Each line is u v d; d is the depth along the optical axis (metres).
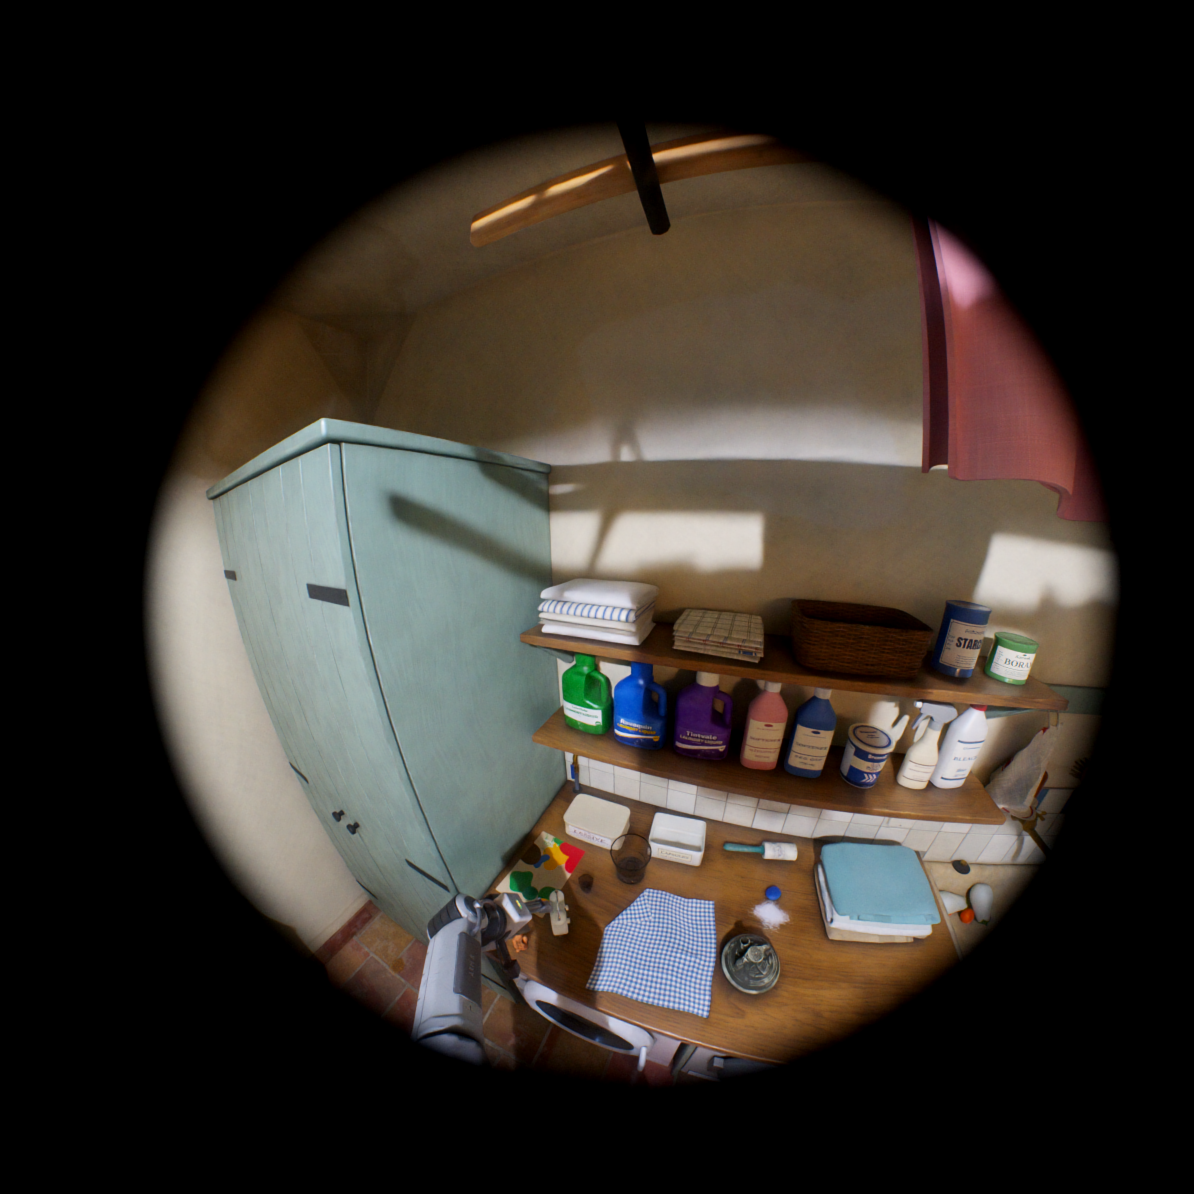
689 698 0.775
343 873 1.083
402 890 0.823
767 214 0.546
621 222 0.623
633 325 0.728
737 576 0.811
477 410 0.941
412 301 0.855
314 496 0.411
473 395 0.933
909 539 0.650
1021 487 0.525
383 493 0.466
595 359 0.784
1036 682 0.489
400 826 0.614
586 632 0.760
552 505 0.937
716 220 0.586
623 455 0.829
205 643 0.686
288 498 0.447
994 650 0.531
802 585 0.762
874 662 0.559
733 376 0.691
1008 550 0.568
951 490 0.590
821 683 0.581
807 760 0.704
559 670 1.086
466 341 0.892
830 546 0.718
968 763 0.588
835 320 0.580
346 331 0.931
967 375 0.122
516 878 0.804
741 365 0.678
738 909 0.721
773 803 0.930
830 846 0.777
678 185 0.505
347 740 0.585
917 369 0.549
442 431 1.008
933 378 0.149
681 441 0.772
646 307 0.705
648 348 0.734
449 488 0.593
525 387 0.869
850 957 0.555
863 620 0.693
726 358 0.684
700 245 0.618
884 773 0.700
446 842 0.633
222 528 0.653
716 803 1.002
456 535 0.627
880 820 0.822
